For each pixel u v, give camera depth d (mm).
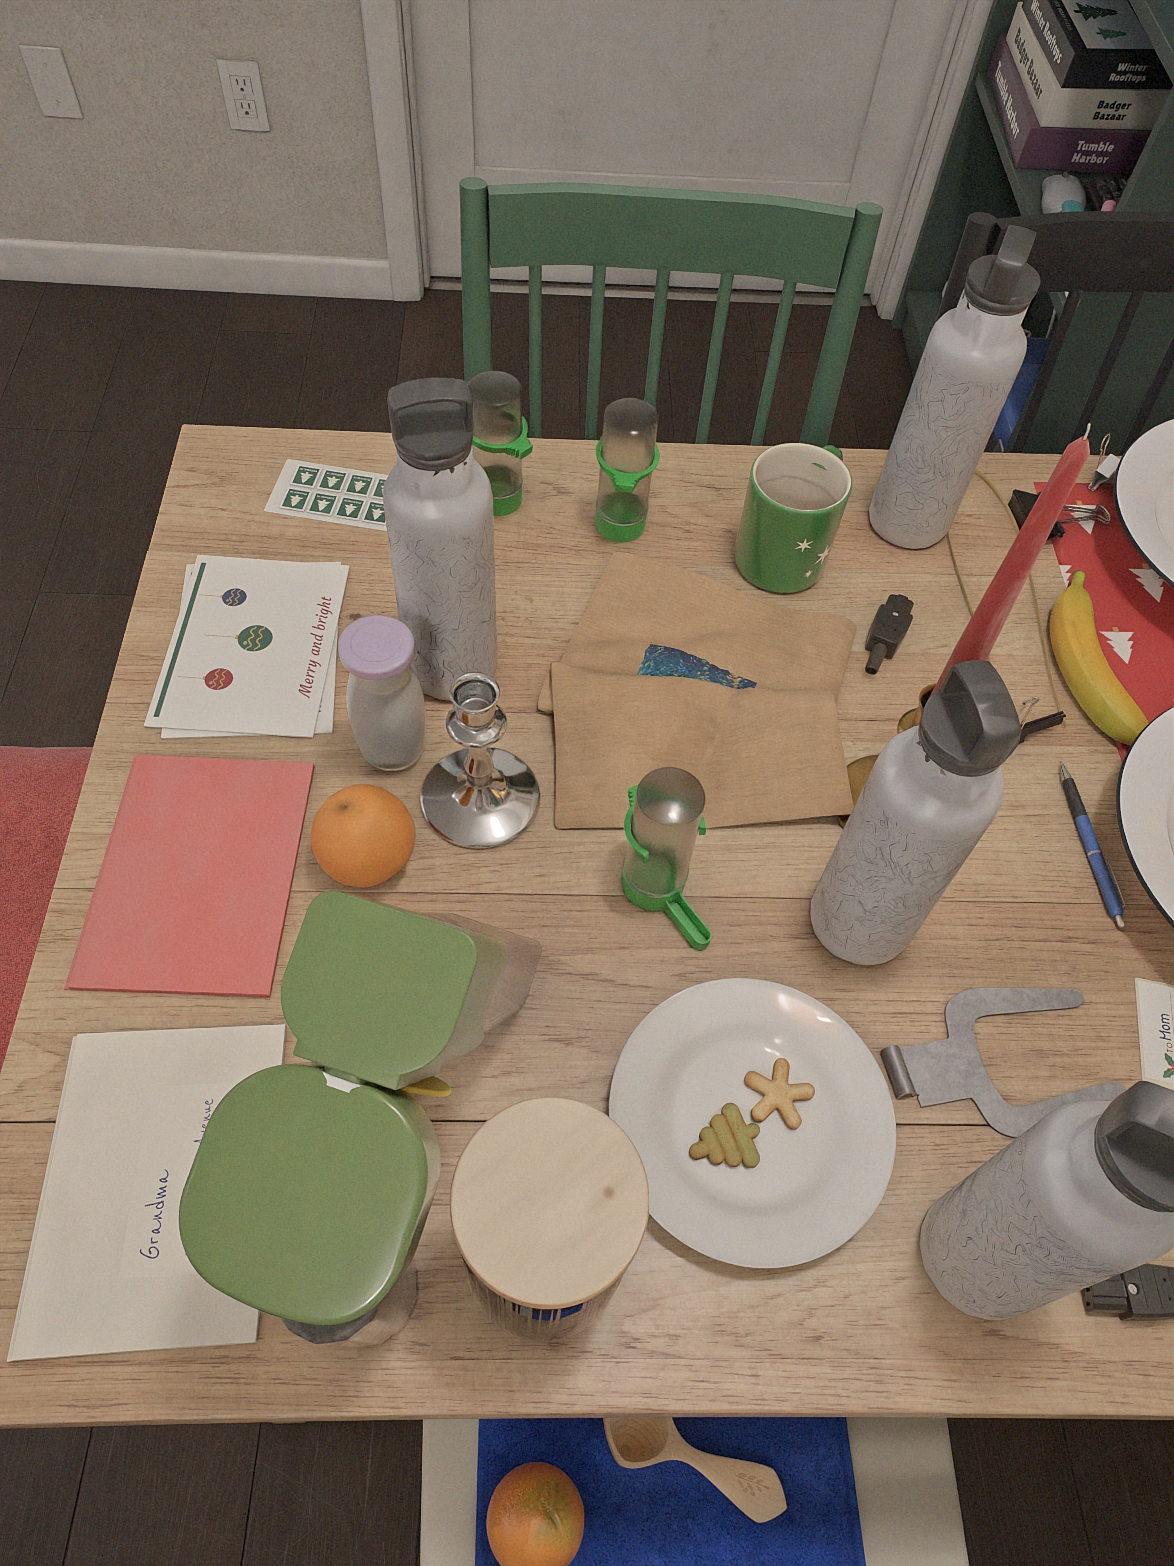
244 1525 1222
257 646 910
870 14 2023
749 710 876
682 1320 661
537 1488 812
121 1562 1201
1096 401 1228
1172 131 1394
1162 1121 466
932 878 676
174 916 777
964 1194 622
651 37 2048
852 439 2219
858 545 1011
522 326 2357
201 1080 717
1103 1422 1318
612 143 2199
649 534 1006
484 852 822
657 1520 855
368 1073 499
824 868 830
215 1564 1204
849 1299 672
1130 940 811
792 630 948
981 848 846
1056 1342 667
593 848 829
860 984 781
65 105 2068
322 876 805
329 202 2219
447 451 698
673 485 1041
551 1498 809
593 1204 556
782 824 848
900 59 2076
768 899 813
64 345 2244
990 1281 609
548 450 1058
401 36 1980
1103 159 1820
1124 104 1759
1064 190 1737
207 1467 1248
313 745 865
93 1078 715
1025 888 830
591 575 975
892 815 643
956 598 982
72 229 2265
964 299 840
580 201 1072
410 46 2018
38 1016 740
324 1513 1231
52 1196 676
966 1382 653
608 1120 579
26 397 2157
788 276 1125
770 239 1098
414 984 504
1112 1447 1305
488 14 2015
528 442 946
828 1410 641
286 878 797
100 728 863
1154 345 1642
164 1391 630
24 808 1015
